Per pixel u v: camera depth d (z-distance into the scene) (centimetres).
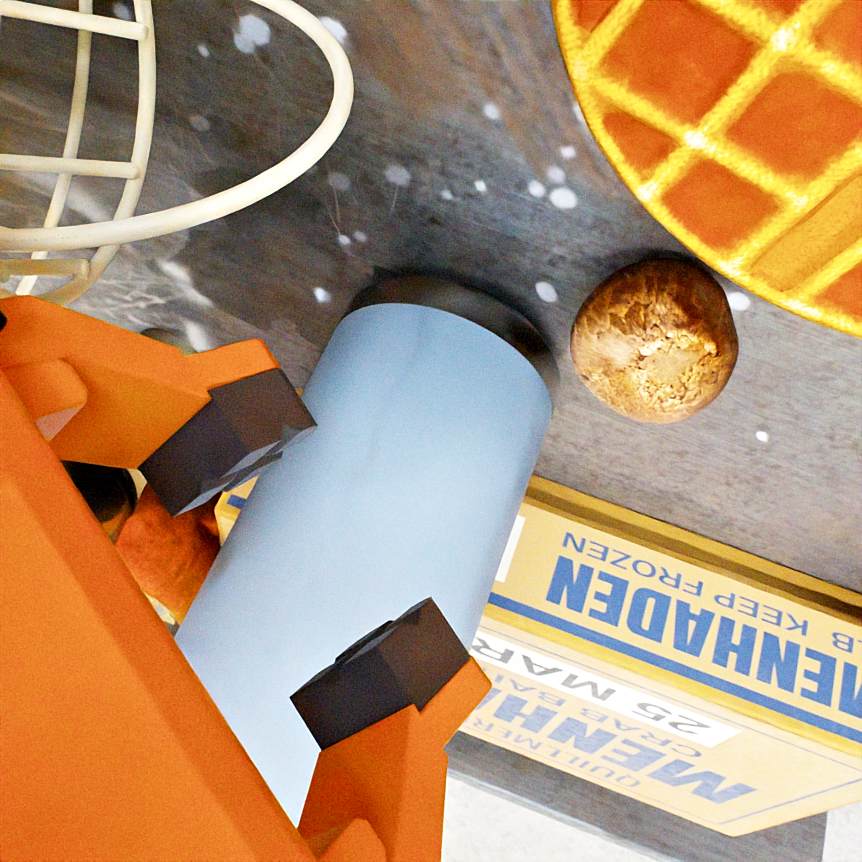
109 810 6.9
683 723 38.0
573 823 55.9
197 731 7.8
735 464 33.8
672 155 18.6
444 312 28.4
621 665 35.1
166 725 7.6
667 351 25.2
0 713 6.7
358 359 28.0
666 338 25.0
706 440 33.1
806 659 35.9
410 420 26.4
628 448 35.3
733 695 34.9
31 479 7.9
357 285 32.7
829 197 18.5
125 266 36.8
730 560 38.2
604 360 25.7
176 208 13.4
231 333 38.3
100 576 7.9
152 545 40.6
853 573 37.1
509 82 23.5
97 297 39.6
